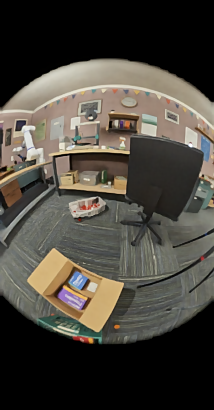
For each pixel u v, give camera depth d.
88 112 0.828
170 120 0.888
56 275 0.326
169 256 0.619
